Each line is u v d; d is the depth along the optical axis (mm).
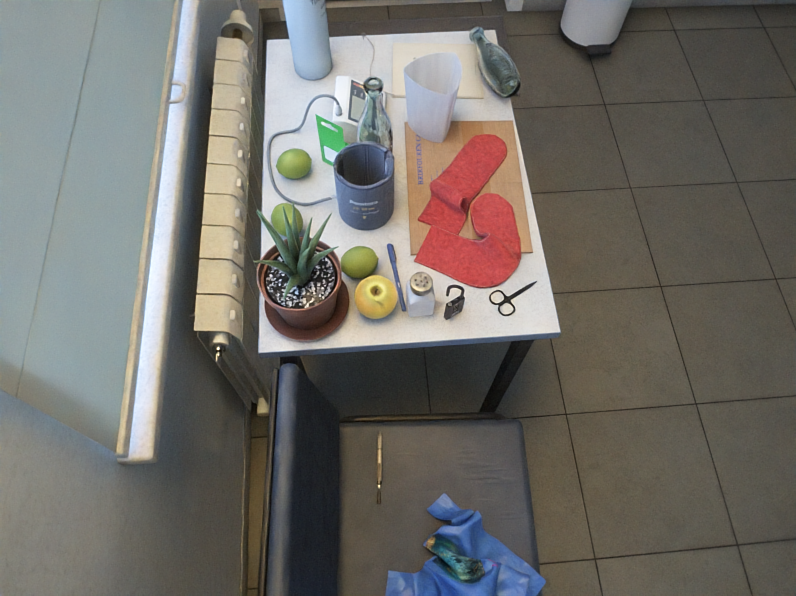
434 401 1818
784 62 2481
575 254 2052
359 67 1407
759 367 1879
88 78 808
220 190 1303
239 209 1299
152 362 929
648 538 1652
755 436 1781
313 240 998
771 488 1715
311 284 1029
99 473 807
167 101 1118
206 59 1544
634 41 2519
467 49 1432
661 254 2057
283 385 980
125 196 914
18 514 618
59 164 719
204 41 1534
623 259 2046
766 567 1621
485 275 1154
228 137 1371
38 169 671
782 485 1719
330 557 1069
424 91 1173
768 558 1631
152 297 979
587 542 1646
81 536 746
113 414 822
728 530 1663
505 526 1218
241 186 1332
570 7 2395
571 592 1590
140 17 1023
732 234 2098
